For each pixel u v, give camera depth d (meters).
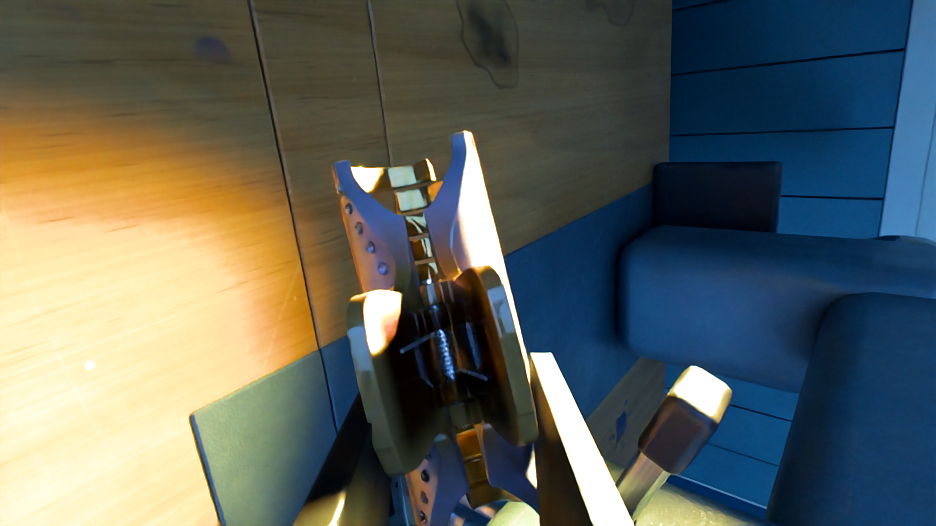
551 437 0.082
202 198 0.187
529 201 0.363
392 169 0.125
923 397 0.243
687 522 0.182
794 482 0.210
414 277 0.099
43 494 0.159
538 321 0.389
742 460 0.957
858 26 0.681
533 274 0.376
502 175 0.333
